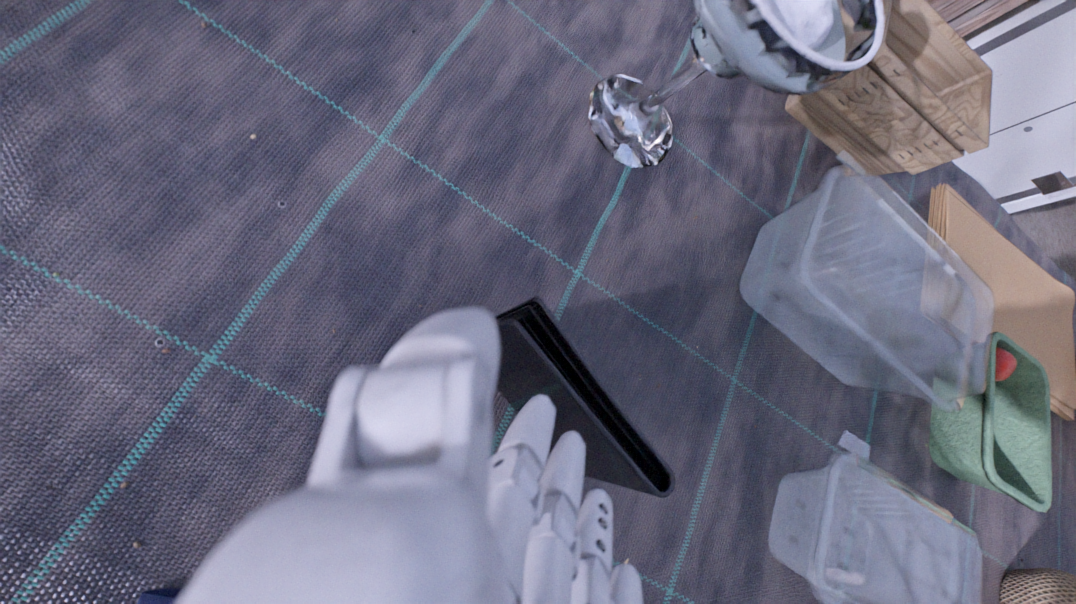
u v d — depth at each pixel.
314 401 0.261
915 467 0.452
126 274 0.239
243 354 0.252
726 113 0.446
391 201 0.301
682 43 0.440
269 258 0.266
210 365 0.245
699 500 0.348
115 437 0.224
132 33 0.261
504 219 0.330
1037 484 0.442
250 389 0.250
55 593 0.206
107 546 0.216
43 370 0.219
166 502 0.227
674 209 0.395
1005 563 0.477
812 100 0.456
